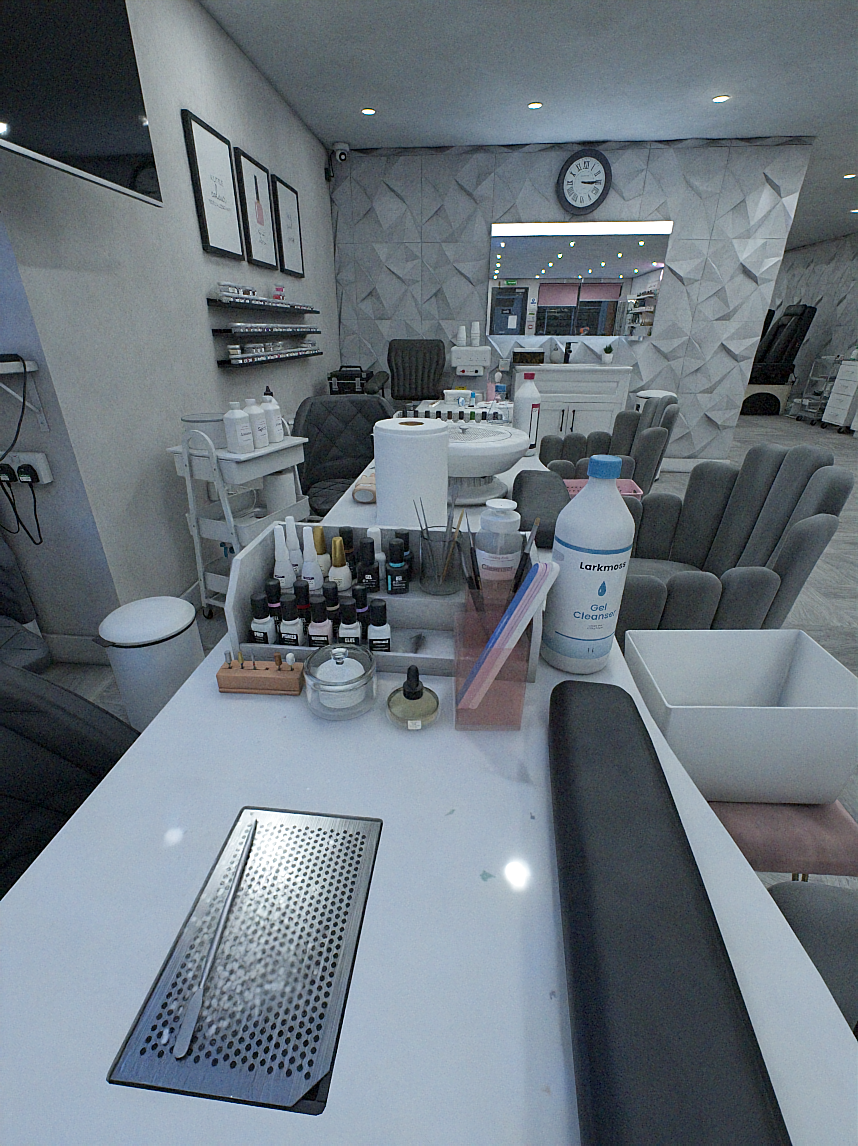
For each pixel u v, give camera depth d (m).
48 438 1.493
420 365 3.828
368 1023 0.292
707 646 0.894
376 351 4.244
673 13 2.071
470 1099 0.263
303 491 2.367
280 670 0.556
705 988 0.266
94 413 1.576
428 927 0.339
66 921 0.341
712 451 4.324
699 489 1.506
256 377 2.701
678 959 0.278
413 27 2.176
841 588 2.436
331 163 3.634
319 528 0.666
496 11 2.064
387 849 0.390
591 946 0.289
